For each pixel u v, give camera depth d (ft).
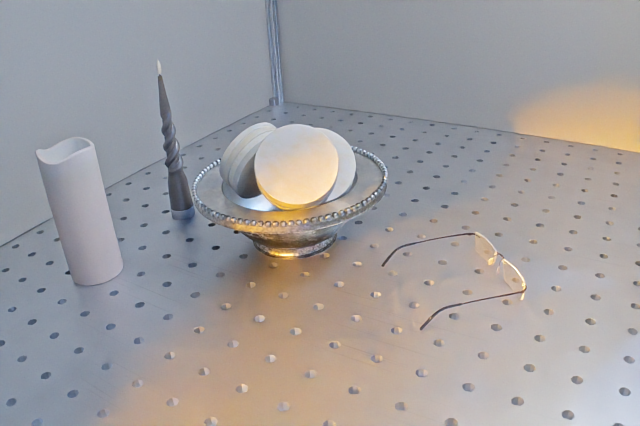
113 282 2.304
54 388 1.719
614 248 2.382
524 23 3.412
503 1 3.418
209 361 1.859
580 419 1.538
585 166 3.206
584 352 1.845
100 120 3.061
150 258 2.476
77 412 1.626
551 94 3.515
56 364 1.829
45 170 2.050
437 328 1.978
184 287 2.265
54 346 1.918
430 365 1.808
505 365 1.782
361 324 2.020
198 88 3.751
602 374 1.698
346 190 2.297
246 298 2.188
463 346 1.882
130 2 3.075
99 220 2.215
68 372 1.794
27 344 1.922
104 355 1.882
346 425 1.591
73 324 2.040
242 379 1.779
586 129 3.490
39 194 2.771
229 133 3.957
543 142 3.575
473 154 3.429
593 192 2.893
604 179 3.034
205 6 3.645
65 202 2.104
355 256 2.440
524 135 3.702
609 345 1.820
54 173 2.047
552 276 2.224
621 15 3.091
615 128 3.390
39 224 2.800
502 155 3.399
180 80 3.582
